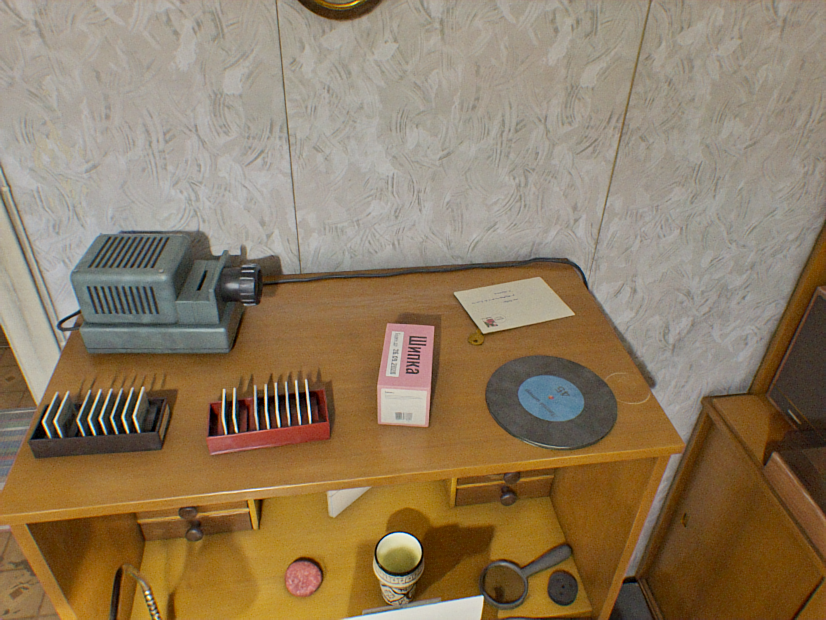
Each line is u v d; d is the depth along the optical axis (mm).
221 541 1189
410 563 1108
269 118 957
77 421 757
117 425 775
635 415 863
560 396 883
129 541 1094
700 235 1208
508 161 1058
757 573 1370
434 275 1119
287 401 789
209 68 904
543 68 976
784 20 989
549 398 884
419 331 884
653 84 1018
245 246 1076
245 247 1077
